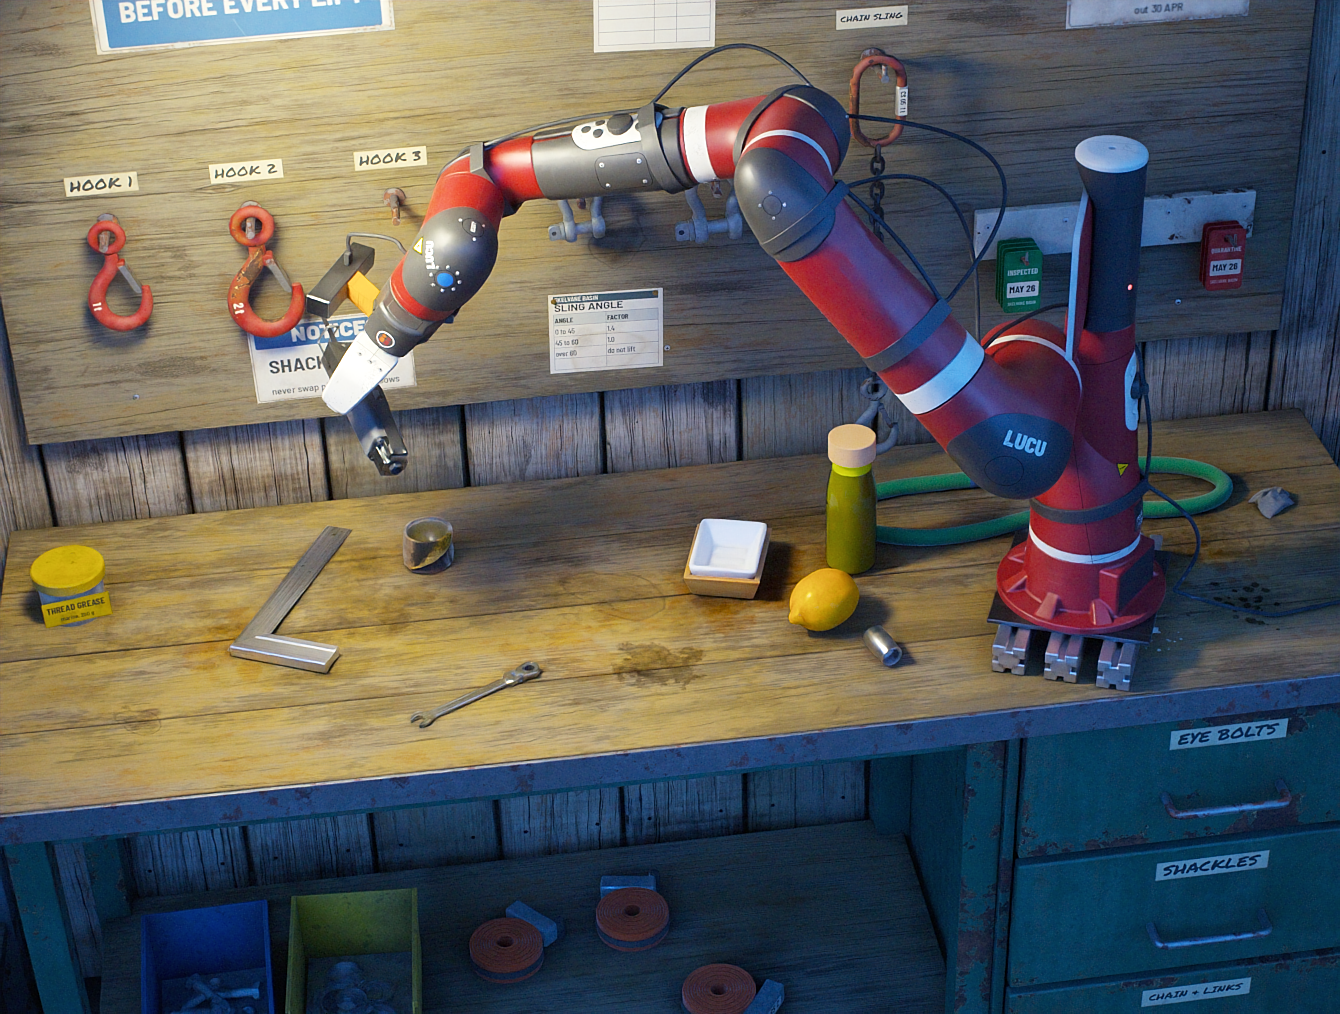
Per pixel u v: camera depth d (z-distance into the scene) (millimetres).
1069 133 3340
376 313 2976
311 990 3645
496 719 3104
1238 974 3427
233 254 3273
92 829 3005
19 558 3415
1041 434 2864
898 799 3875
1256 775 3230
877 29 3221
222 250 3268
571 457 3554
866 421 3482
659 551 3390
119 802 2995
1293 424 3610
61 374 3334
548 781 3057
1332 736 3211
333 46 3135
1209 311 3522
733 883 3830
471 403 3444
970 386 2828
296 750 3064
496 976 3654
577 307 3383
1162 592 3188
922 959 3685
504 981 3662
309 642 3217
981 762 3191
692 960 3696
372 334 2991
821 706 3109
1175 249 3459
